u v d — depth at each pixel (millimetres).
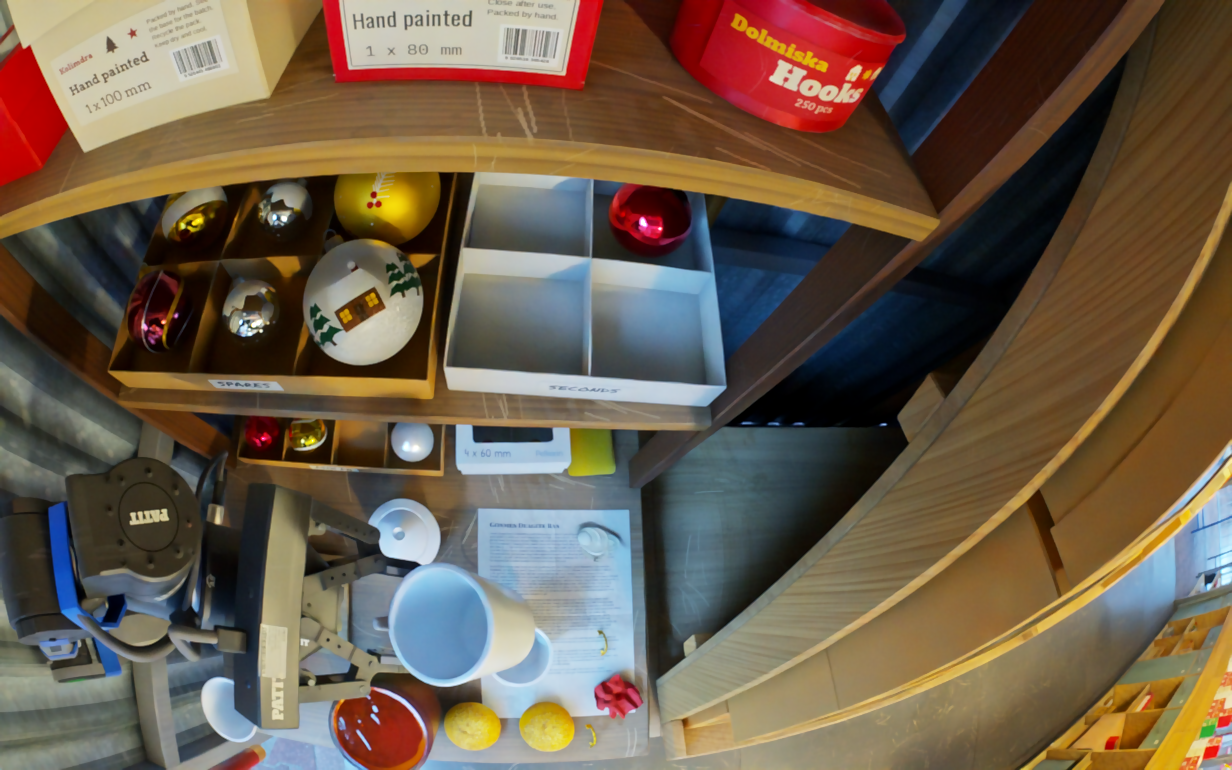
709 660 527
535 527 722
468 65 160
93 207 138
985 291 884
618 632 689
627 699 649
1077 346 149
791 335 336
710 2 156
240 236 433
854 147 195
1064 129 455
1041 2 96
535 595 689
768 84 170
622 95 177
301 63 162
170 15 96
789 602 384
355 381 389
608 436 771
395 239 428
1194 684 818
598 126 168
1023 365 182
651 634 771
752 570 833
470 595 393
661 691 677
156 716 378
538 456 683
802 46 149
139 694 381
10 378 248
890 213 190
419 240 477
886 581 273
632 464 751
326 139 149
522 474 745
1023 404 182
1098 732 1213
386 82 162
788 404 1595
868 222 197
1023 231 721
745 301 1000
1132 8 52
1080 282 144
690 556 825
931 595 261
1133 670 1587
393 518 623
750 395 410
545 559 709
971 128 162
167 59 113
